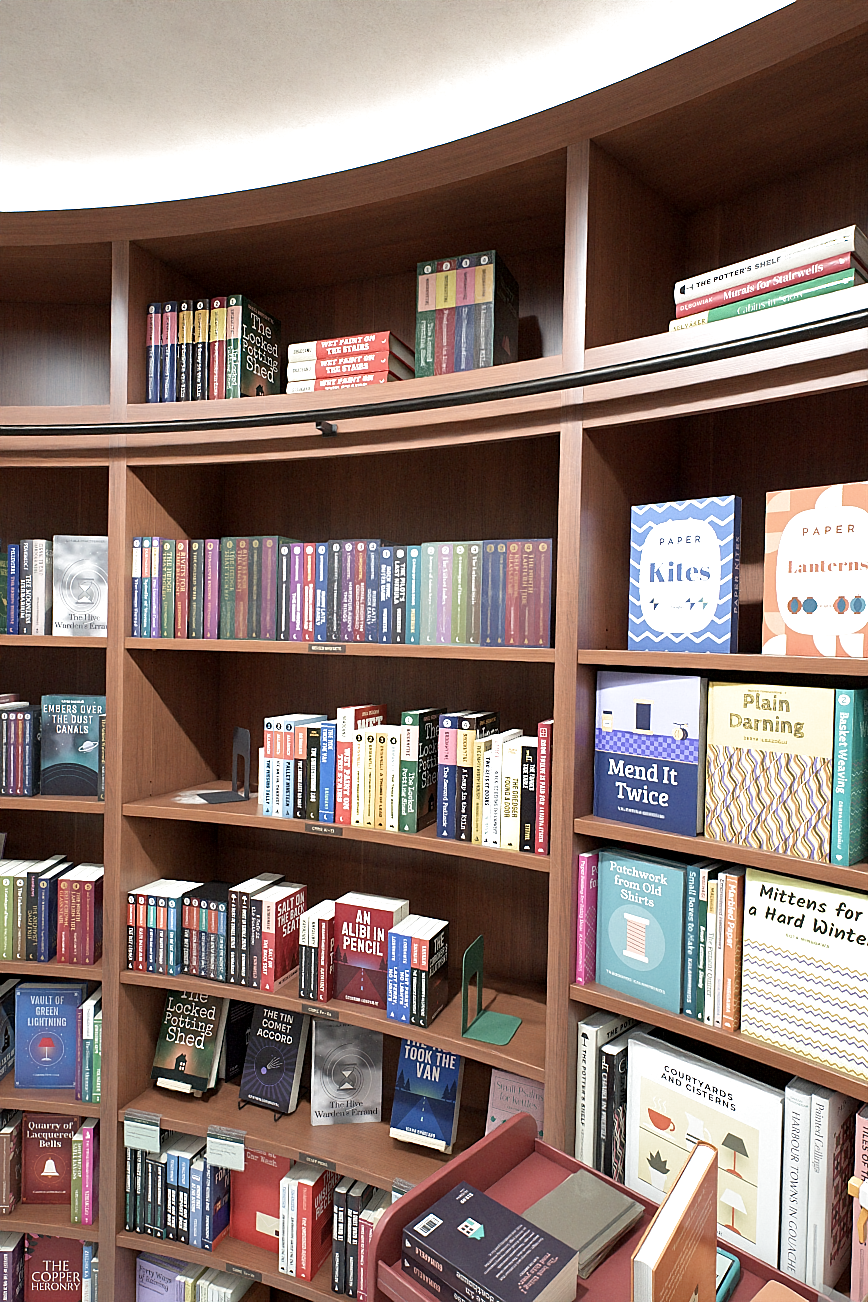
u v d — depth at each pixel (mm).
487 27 1361
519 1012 1642
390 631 1596
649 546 1392
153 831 1881
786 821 1189
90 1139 1831
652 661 1307
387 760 1602
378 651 1591
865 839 1181
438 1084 1687
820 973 1155
